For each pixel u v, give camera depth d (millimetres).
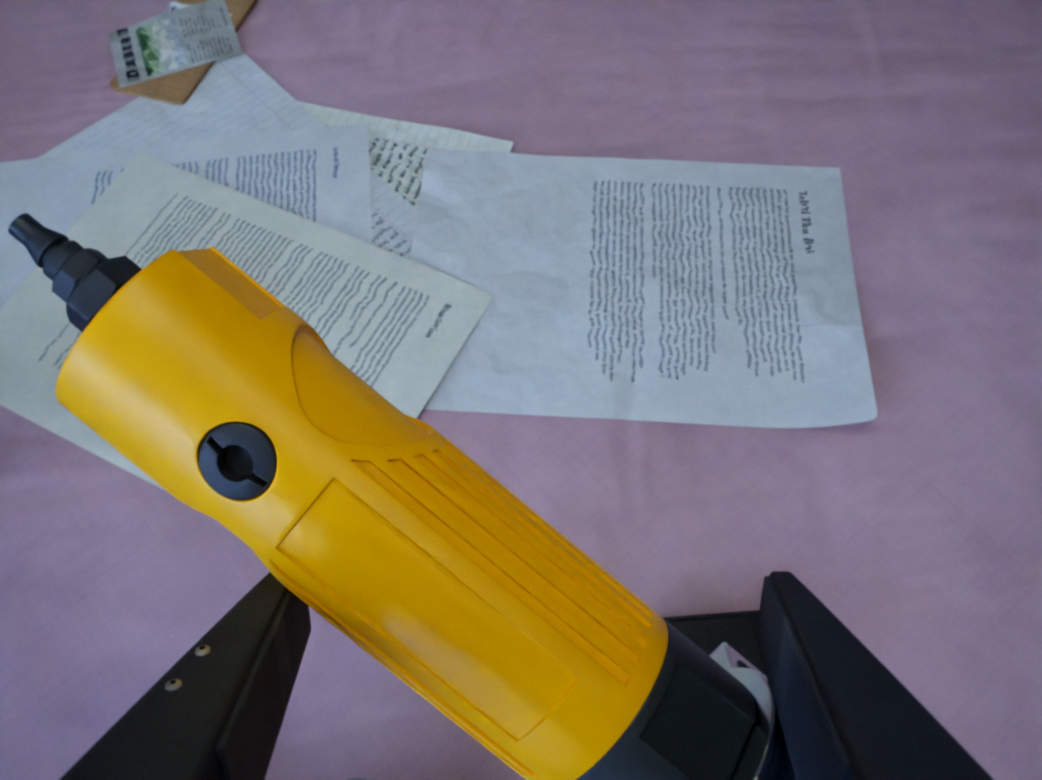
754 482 527
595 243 611
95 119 684
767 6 719
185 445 149
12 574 515
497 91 683
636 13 719
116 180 651
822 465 531
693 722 159
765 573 501
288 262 610
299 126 671
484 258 608
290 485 148
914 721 133
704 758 157
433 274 602
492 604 151
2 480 543
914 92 670
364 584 151
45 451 551
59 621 501
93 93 697
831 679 143
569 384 561
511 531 159
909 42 695
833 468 530
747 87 677
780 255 602
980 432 537
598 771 154
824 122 658
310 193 639
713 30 707
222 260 169
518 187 637
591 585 161
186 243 621
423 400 555
